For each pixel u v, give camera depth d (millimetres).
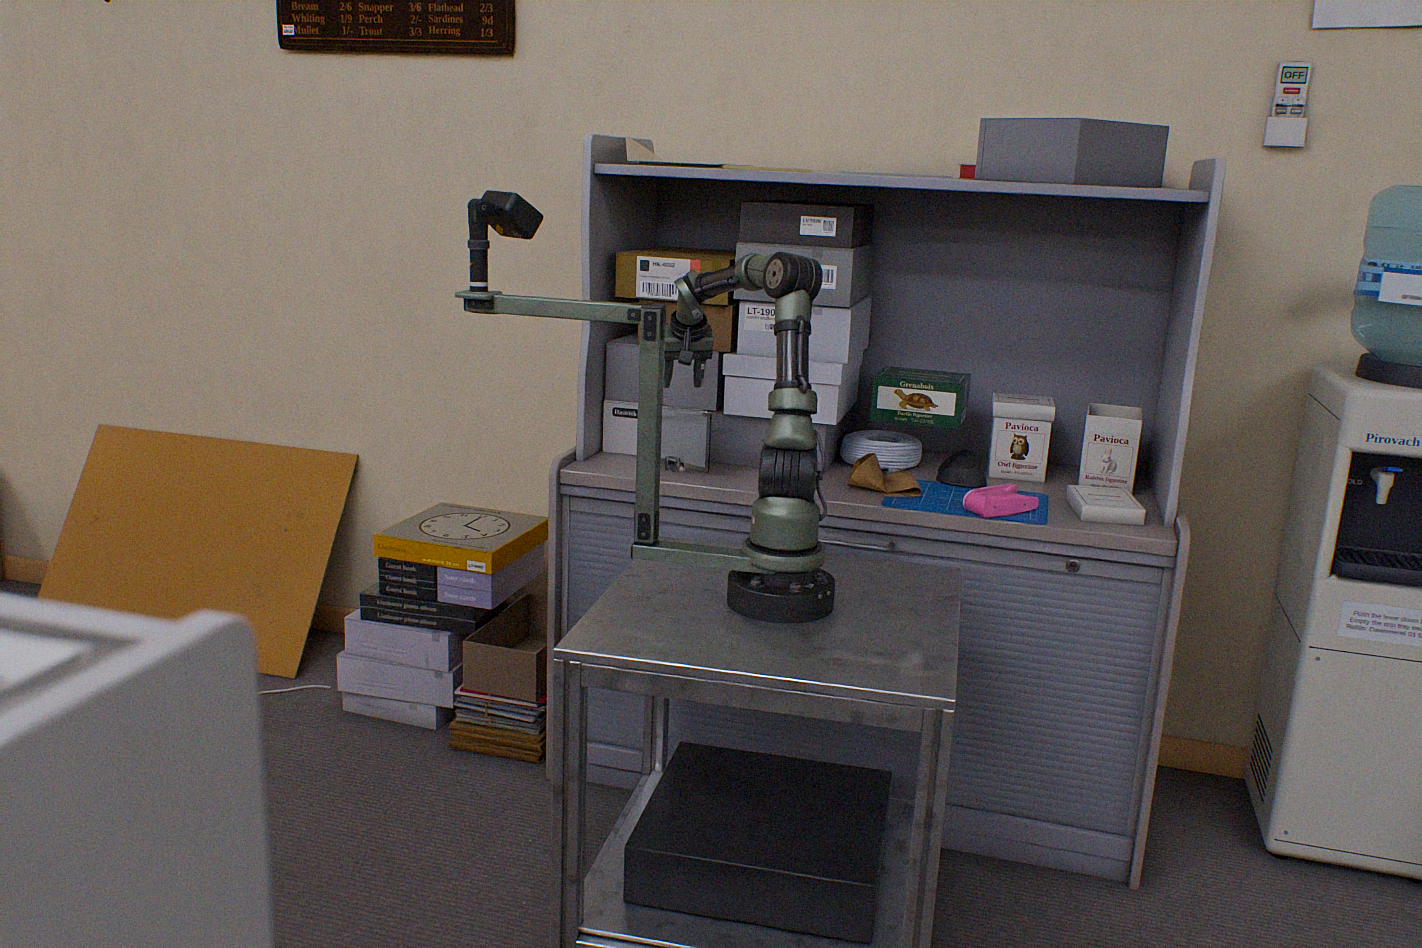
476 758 2617
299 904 2086
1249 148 2398
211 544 3137
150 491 3230
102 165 3148
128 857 439
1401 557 2254
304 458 3161
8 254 3297
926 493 2313
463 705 2643
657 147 2729
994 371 2607
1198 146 2422
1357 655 2215
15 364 3378
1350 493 2259
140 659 441
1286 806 2316
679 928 1824
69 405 3359
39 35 3109
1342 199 2373
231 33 2957
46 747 395
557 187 2816
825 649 1729
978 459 2388
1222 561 2596
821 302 2339
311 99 2939
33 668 446
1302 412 2483
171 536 3171
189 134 3055
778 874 1810
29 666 447
